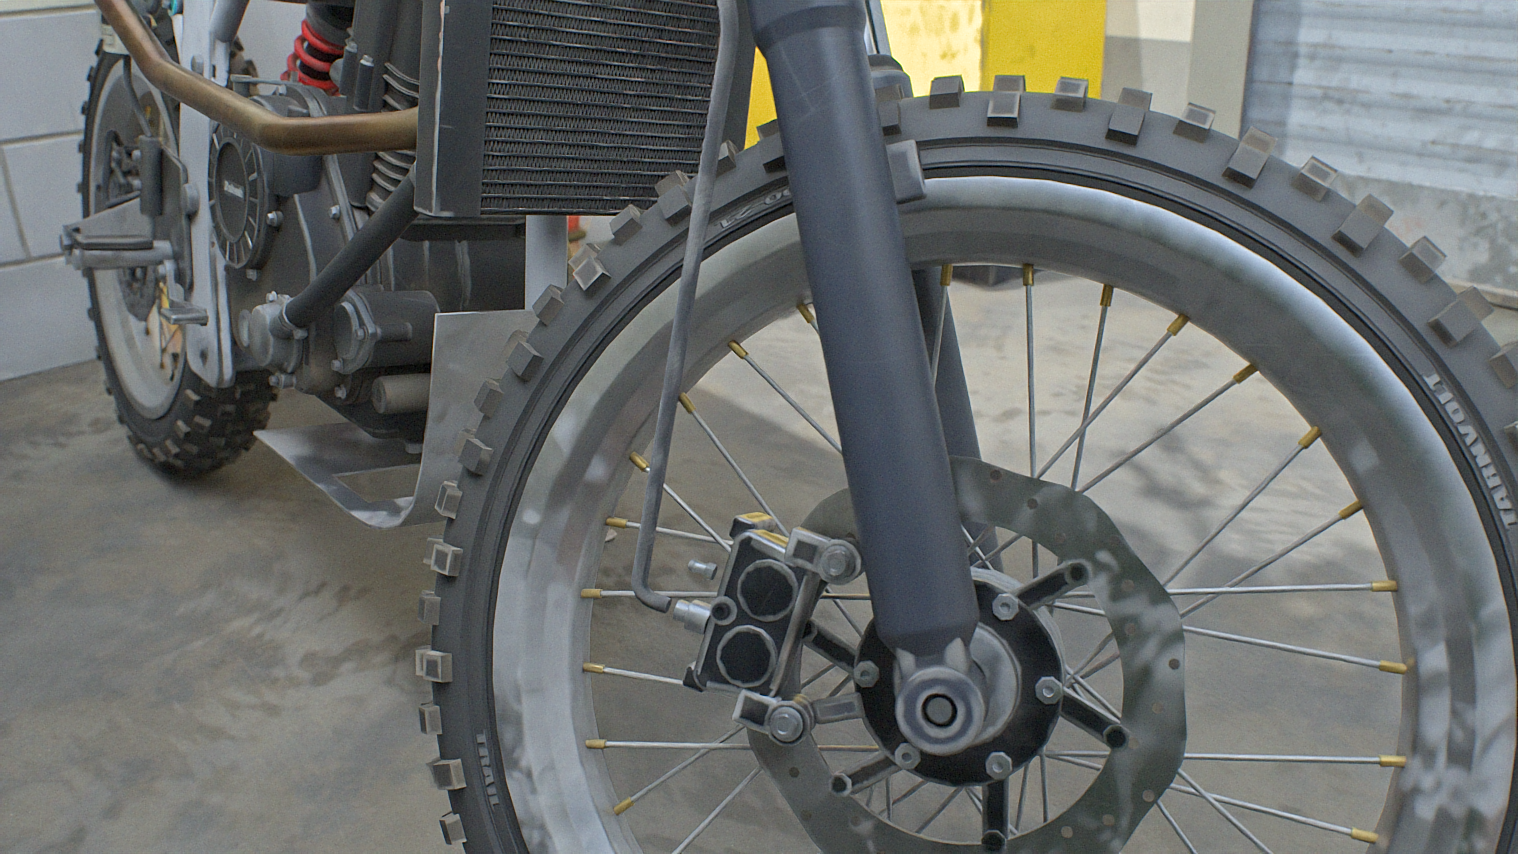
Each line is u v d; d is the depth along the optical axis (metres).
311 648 1.366
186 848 1.080
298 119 0.923
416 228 1.077
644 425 0.774
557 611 0.778
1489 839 0.630
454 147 0.847
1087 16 2.415
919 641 0.618
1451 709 0.647
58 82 2.098
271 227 1.090
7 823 1.117
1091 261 0.705
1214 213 0.677
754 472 1.736
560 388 0.769
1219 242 0.671
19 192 2.107
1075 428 1.834
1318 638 1.314
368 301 1.024
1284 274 0.662
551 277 1.006
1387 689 1.228
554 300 0.771
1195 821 1.068
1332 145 2.423
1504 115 2.169
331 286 0.974
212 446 1.631
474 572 0.780
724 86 0.664
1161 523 1.559
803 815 0.717
